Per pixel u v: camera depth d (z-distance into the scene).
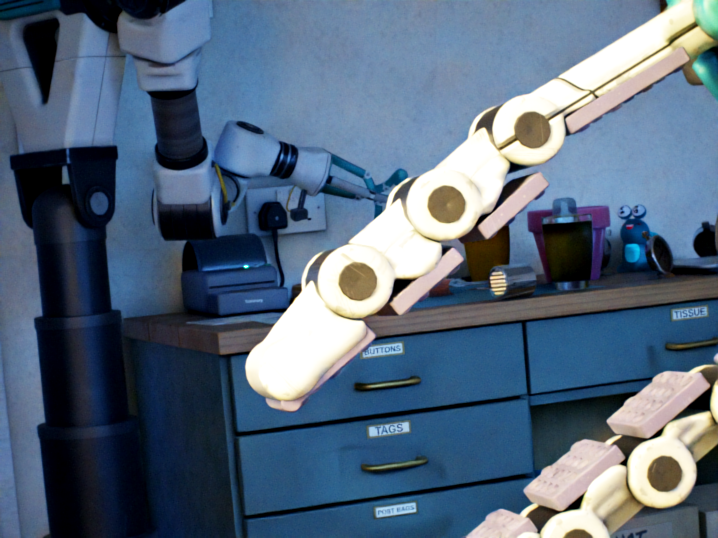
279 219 3.271
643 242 3.312
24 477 3.143
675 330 2.986
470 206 0.375
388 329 2.775
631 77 0.384
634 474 0.380
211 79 3.264
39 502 3.153
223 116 3.273
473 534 0.393
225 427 2.721
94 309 2.527
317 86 3.339
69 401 2.512
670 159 3.618
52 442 2.518
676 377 0.392
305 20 3.329
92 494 2.507
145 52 2.442
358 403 2.779
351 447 2.775
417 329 2.793
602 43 3.559
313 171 3.009
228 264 3.093
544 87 0.390
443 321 2.809
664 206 3.613
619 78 0.384
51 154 2.501
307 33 3.331
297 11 3.323
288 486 2.738
